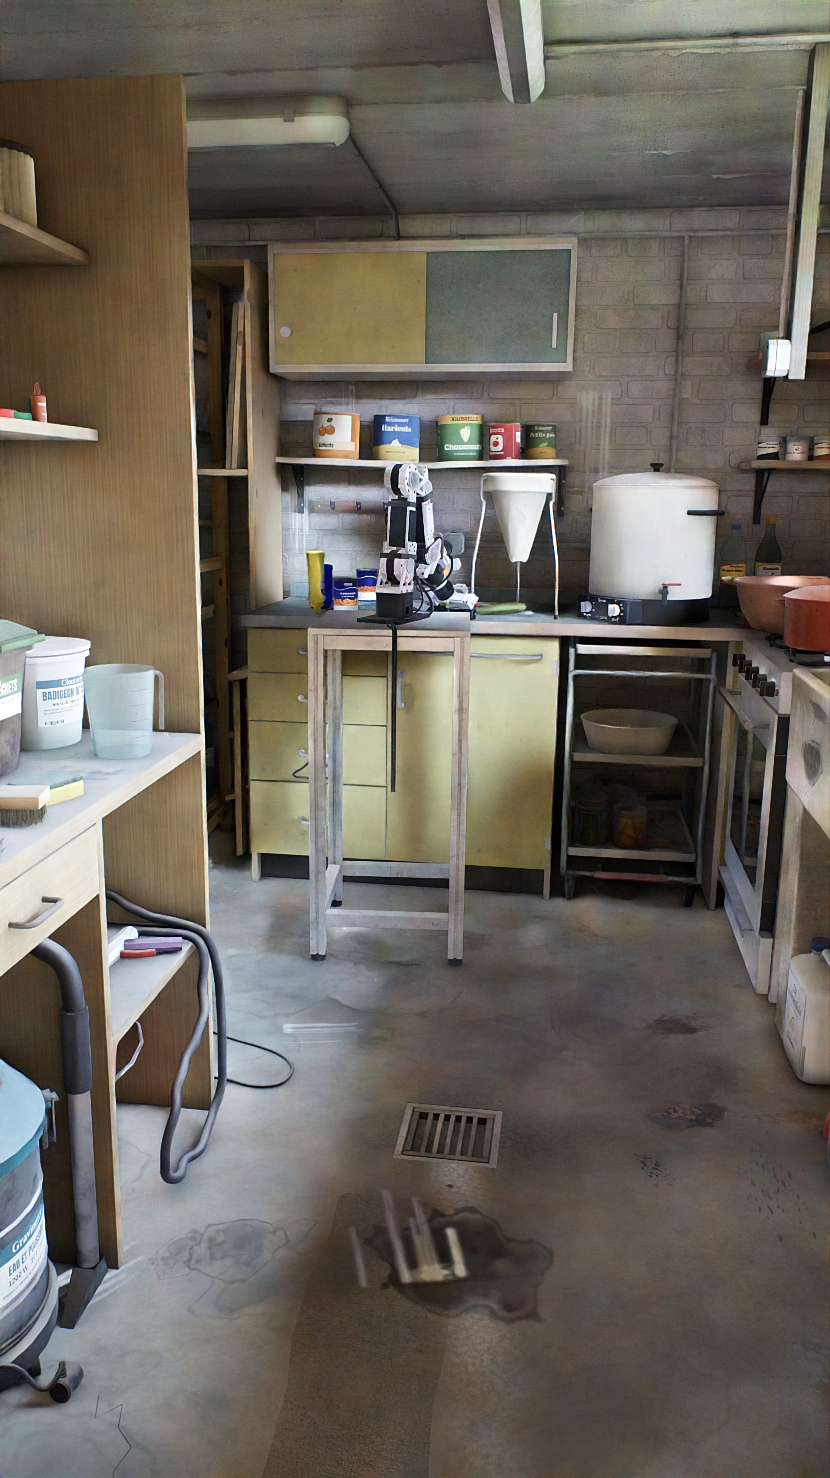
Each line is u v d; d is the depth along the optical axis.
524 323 3.353
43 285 1.954
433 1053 2.505
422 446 3.779
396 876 3.341
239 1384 1.573
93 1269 1.790
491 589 3.817
